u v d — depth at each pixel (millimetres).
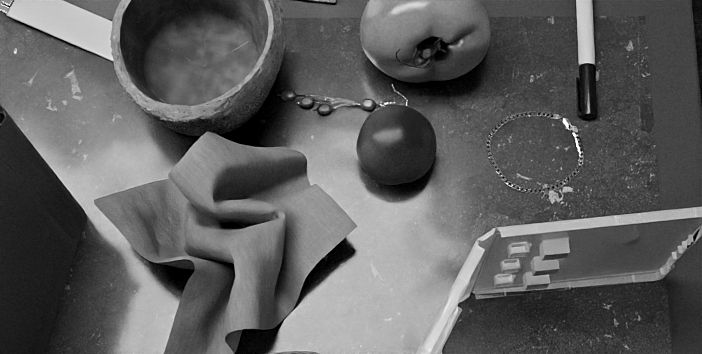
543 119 903
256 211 833
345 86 913
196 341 840
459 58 861
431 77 884
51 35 929
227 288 848
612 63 916
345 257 874
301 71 917
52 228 814
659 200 883
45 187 781
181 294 867
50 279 833
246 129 904
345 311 862
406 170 854
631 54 918
